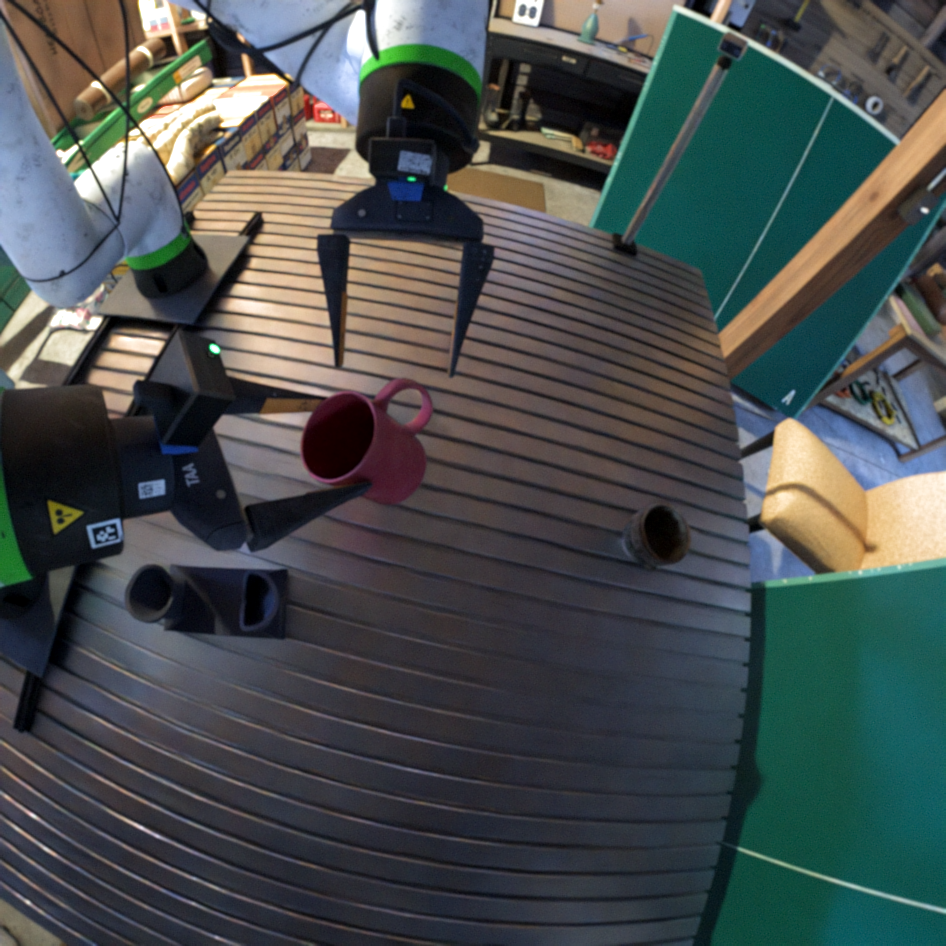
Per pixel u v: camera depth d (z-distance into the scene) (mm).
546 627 478
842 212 686
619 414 592
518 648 469
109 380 583
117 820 365
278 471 537
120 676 432
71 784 380
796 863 487
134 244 476
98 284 442
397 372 598
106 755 394
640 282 713
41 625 420
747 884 556
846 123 714
